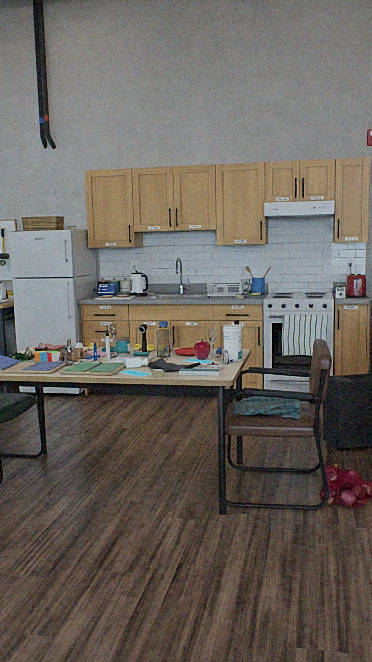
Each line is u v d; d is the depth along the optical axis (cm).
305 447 436.2
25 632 237.3
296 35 565.6
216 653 222.7
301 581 267.7
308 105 572.4
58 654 224.2
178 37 586.6
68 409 548.7
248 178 562.2
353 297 543.9
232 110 586.6
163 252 619.0
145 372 340.0
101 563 286.5
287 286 600.1
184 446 444.3
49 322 581.6
